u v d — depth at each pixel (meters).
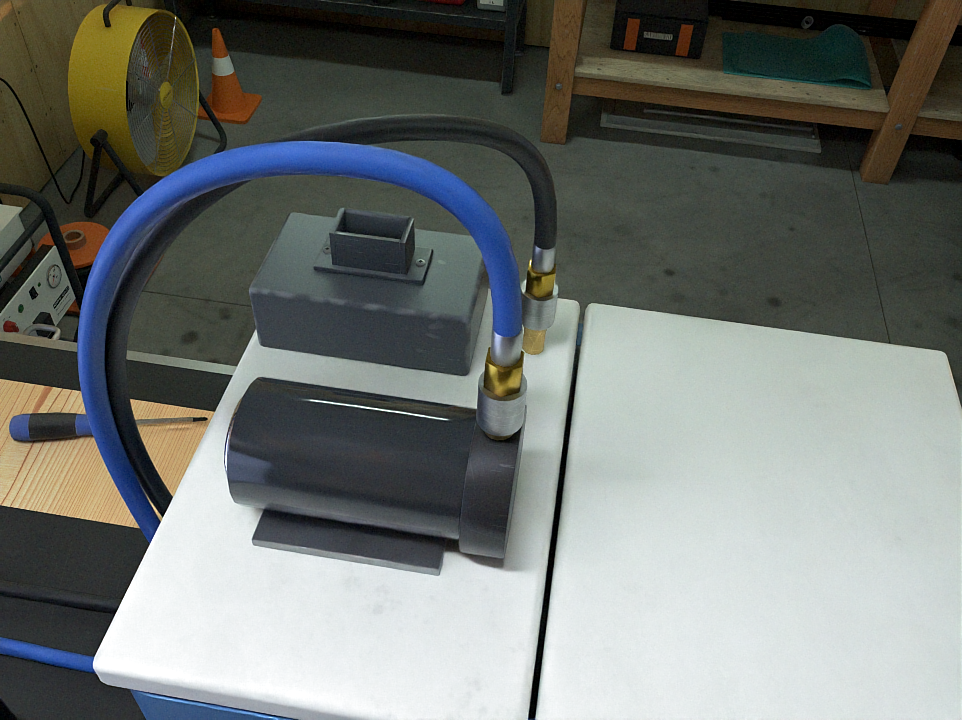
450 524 0.485
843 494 0.563
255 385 0.504
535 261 0.580
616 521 0.542
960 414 0.615
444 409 0.500
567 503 0.551
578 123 3.329
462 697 0.463
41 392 1.061
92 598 0.863
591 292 2.672
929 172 3.197
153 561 0.510
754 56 3.137
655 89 3.037
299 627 0.486
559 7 2.871
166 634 0.480
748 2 3.387
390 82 3.481
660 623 0.496
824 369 0.639
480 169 3.095
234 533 0.525
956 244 2.909
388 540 0.518
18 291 2.046
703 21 3.033
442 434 0.484
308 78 3.477
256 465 0.485
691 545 0.533
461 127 0.480
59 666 0.825
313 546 0.513
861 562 0.529
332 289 0.595
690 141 3.274
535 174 0.524
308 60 3.575
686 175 3.121
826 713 0.465
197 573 0.506
